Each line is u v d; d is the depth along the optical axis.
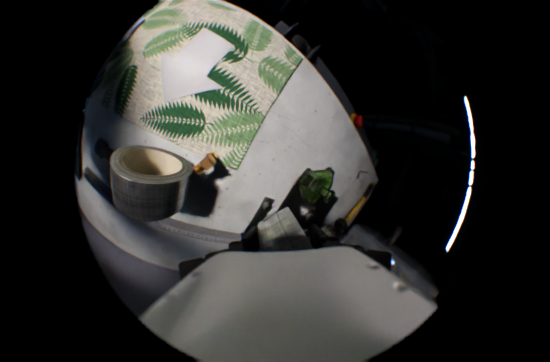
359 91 1.110
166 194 0.082
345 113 0.260
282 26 0.144
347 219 0.453
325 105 0.226
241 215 0.233
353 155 0.339
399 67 0.486
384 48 0.458
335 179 0.337
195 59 0.101
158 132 0.115
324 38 0.846
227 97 0.146
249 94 0.158
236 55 0.124
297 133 0.221
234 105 0.155
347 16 0.745
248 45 0.123
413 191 1.965
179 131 0.131
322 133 0.249
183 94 0.115
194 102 0.128
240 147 0.182
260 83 0.158
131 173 0.054
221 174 0.185
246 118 0.170
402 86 0.615
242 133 0.176
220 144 0.167
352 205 0.485
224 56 0.118
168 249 0.174
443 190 1.170
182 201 0.112
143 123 0.097
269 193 0.244
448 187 1.060
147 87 0.081
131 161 0.076
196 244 0.206
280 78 0.166
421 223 1.520
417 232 1.518
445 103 1.135
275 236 0.110
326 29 0.795
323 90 0.210
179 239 0.182
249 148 0.191
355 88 1.115
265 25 0.115
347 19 0.775
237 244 0.084
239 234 0.244
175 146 0.136
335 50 0.958
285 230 0.113
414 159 1.794
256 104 0.168
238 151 0.183
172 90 0.104
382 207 2.516
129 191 0.050
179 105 0.119
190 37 0.078
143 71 0.064
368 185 0.498
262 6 0.473
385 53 0.481
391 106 1.124
